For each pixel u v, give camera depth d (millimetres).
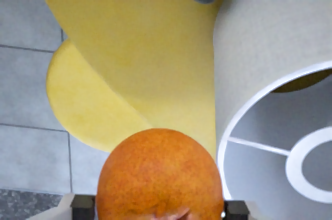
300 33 264
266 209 321
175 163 178
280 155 386
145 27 449
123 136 910
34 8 1253
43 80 1382
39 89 1402
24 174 1613
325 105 432
